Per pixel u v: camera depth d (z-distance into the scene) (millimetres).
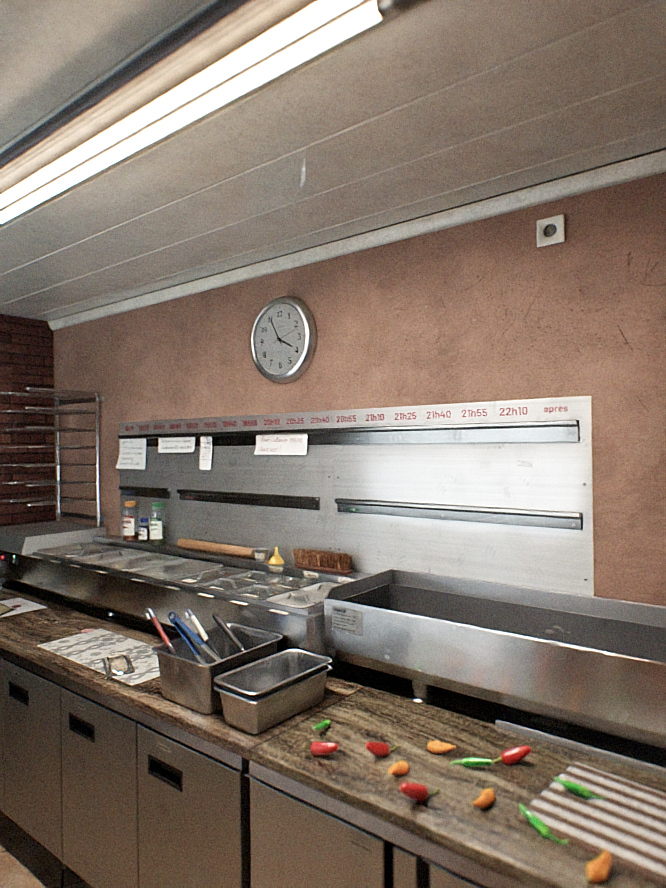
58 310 3440
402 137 1541
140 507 3190
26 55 1200
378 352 2241
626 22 1127
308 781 1375
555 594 1819
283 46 1081
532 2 1072
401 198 1925
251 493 2637
